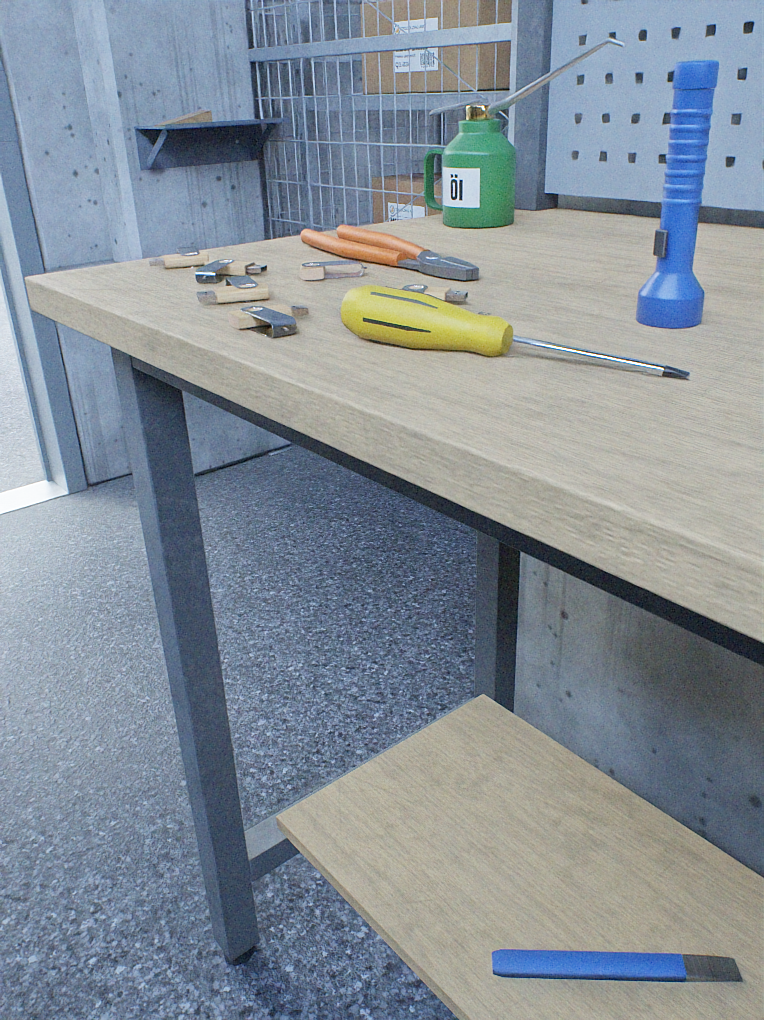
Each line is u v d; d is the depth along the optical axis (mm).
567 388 437
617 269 702
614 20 890
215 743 969
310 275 696
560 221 948
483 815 1094
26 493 2489
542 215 994
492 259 759
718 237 822
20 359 2395
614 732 1285
